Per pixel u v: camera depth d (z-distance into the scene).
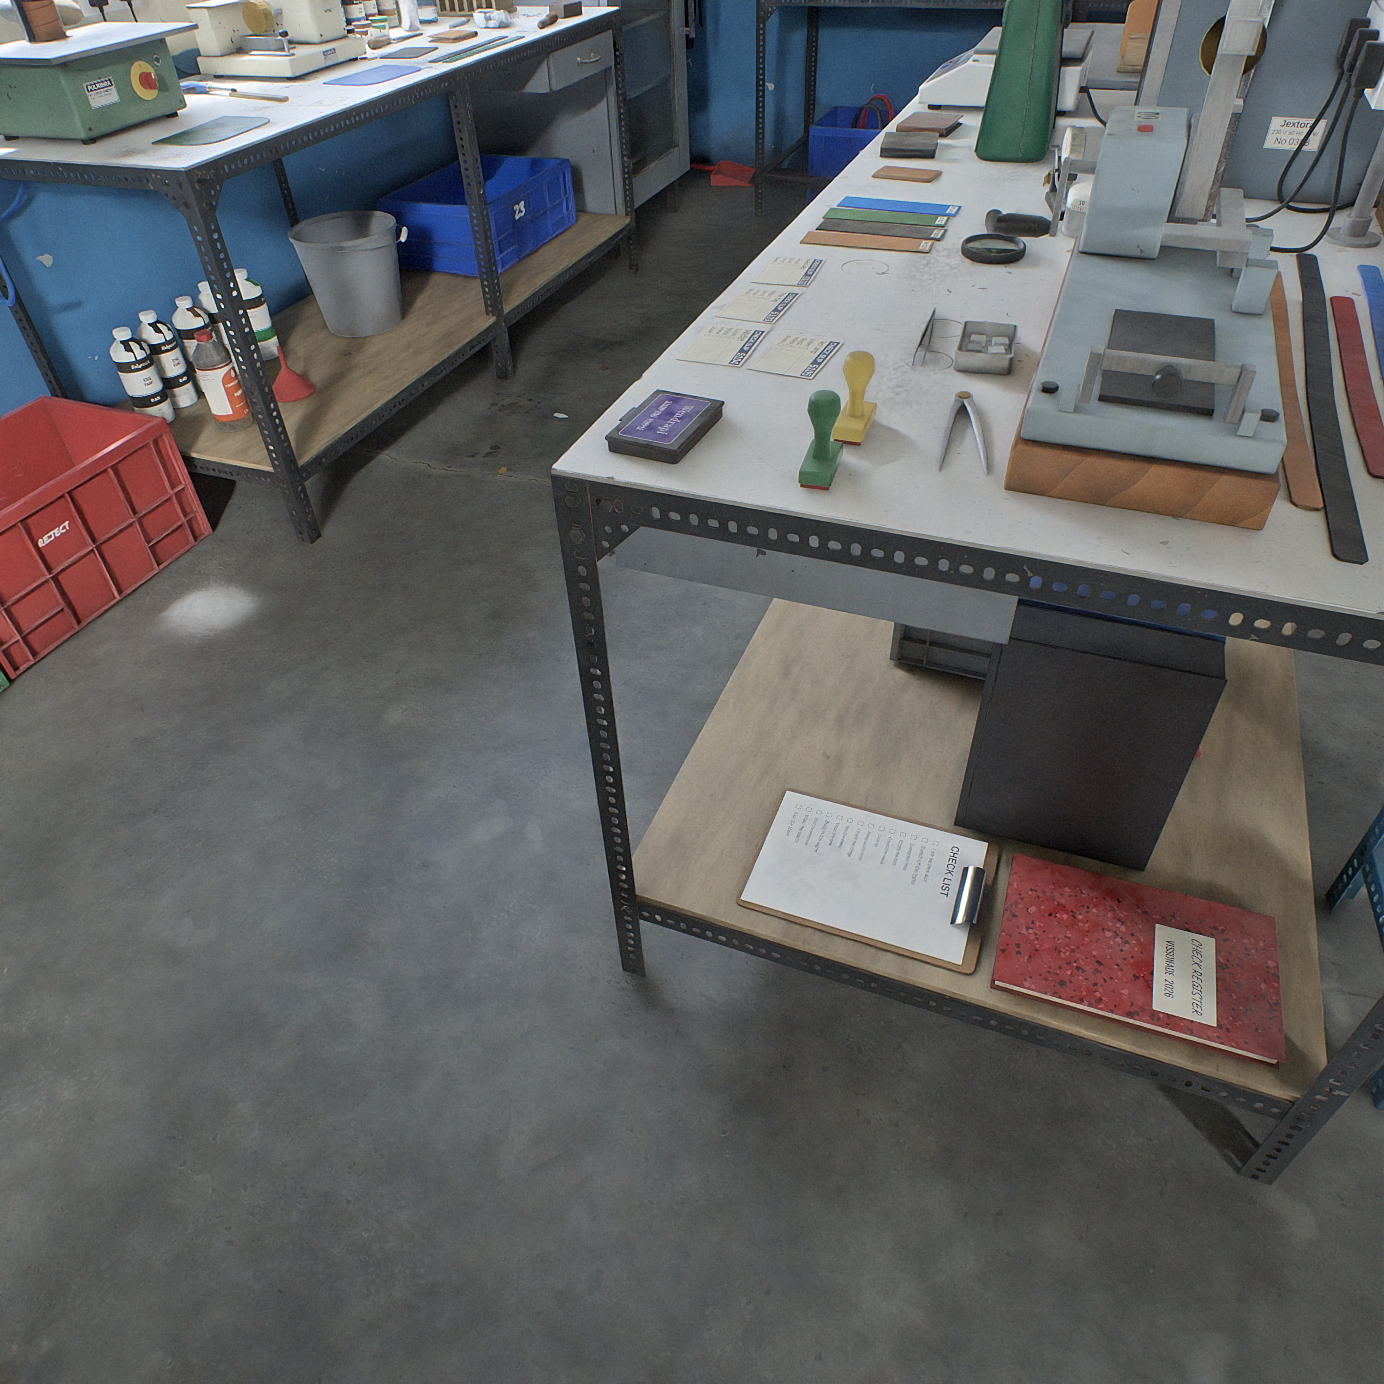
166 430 2.265
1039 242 1.346
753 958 1.499
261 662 2.080
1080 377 0.859
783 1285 1.164
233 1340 1.141
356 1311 1.159
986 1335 1.116
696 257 3.867
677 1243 1.203
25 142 2.080
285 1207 1.251
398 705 1.962
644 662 2.031
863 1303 1.146
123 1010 1.472
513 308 3.028
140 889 1.642
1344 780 1.718
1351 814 1.661
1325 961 1.455
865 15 4.261
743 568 1.011
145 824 1.750
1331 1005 1.402
